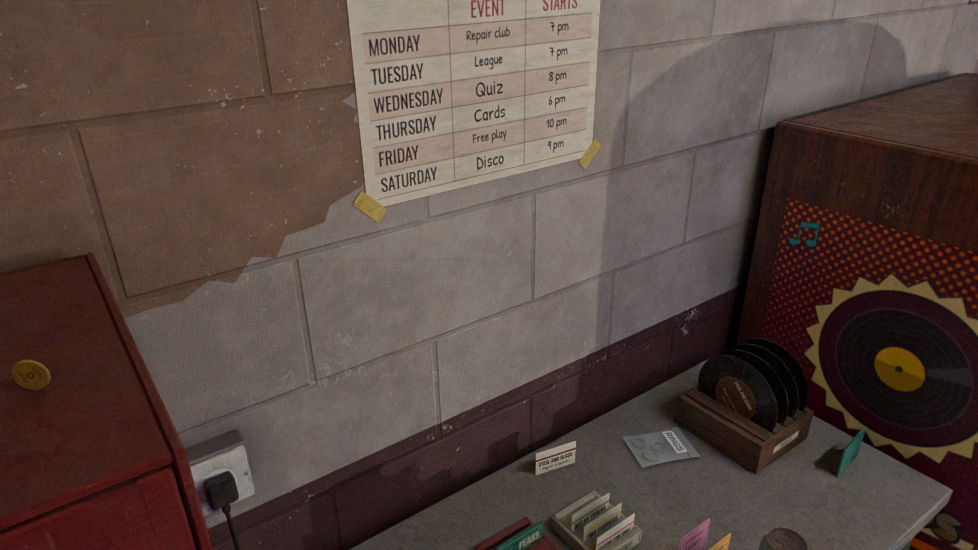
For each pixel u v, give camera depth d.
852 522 1.117
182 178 0.749
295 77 0.783
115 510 0.402
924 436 1.285
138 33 0.674
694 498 1.171
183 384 0.837
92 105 0.673
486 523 1.128
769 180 1.405
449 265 1.025
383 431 1.066
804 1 1.325
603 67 1.068
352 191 0.881
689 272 1.426
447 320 1.063
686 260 1.403
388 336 1.003
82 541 0.396
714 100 1.267
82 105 0.668
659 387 1.466
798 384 1.271
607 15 1.034
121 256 0.740
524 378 1.227
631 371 1.429
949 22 1.731
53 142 0.665
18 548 0.375
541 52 0.983
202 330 0.827
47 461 0.407
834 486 1.191
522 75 0.977
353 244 0.911
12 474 0.397
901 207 1.205
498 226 1.056
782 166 1.373
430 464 1.159
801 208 1.363
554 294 1.193
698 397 1.324
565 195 1.120
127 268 0.748
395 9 0.826
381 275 0.956
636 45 1.094
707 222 1.399
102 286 0.621
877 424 1.357
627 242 1.264
